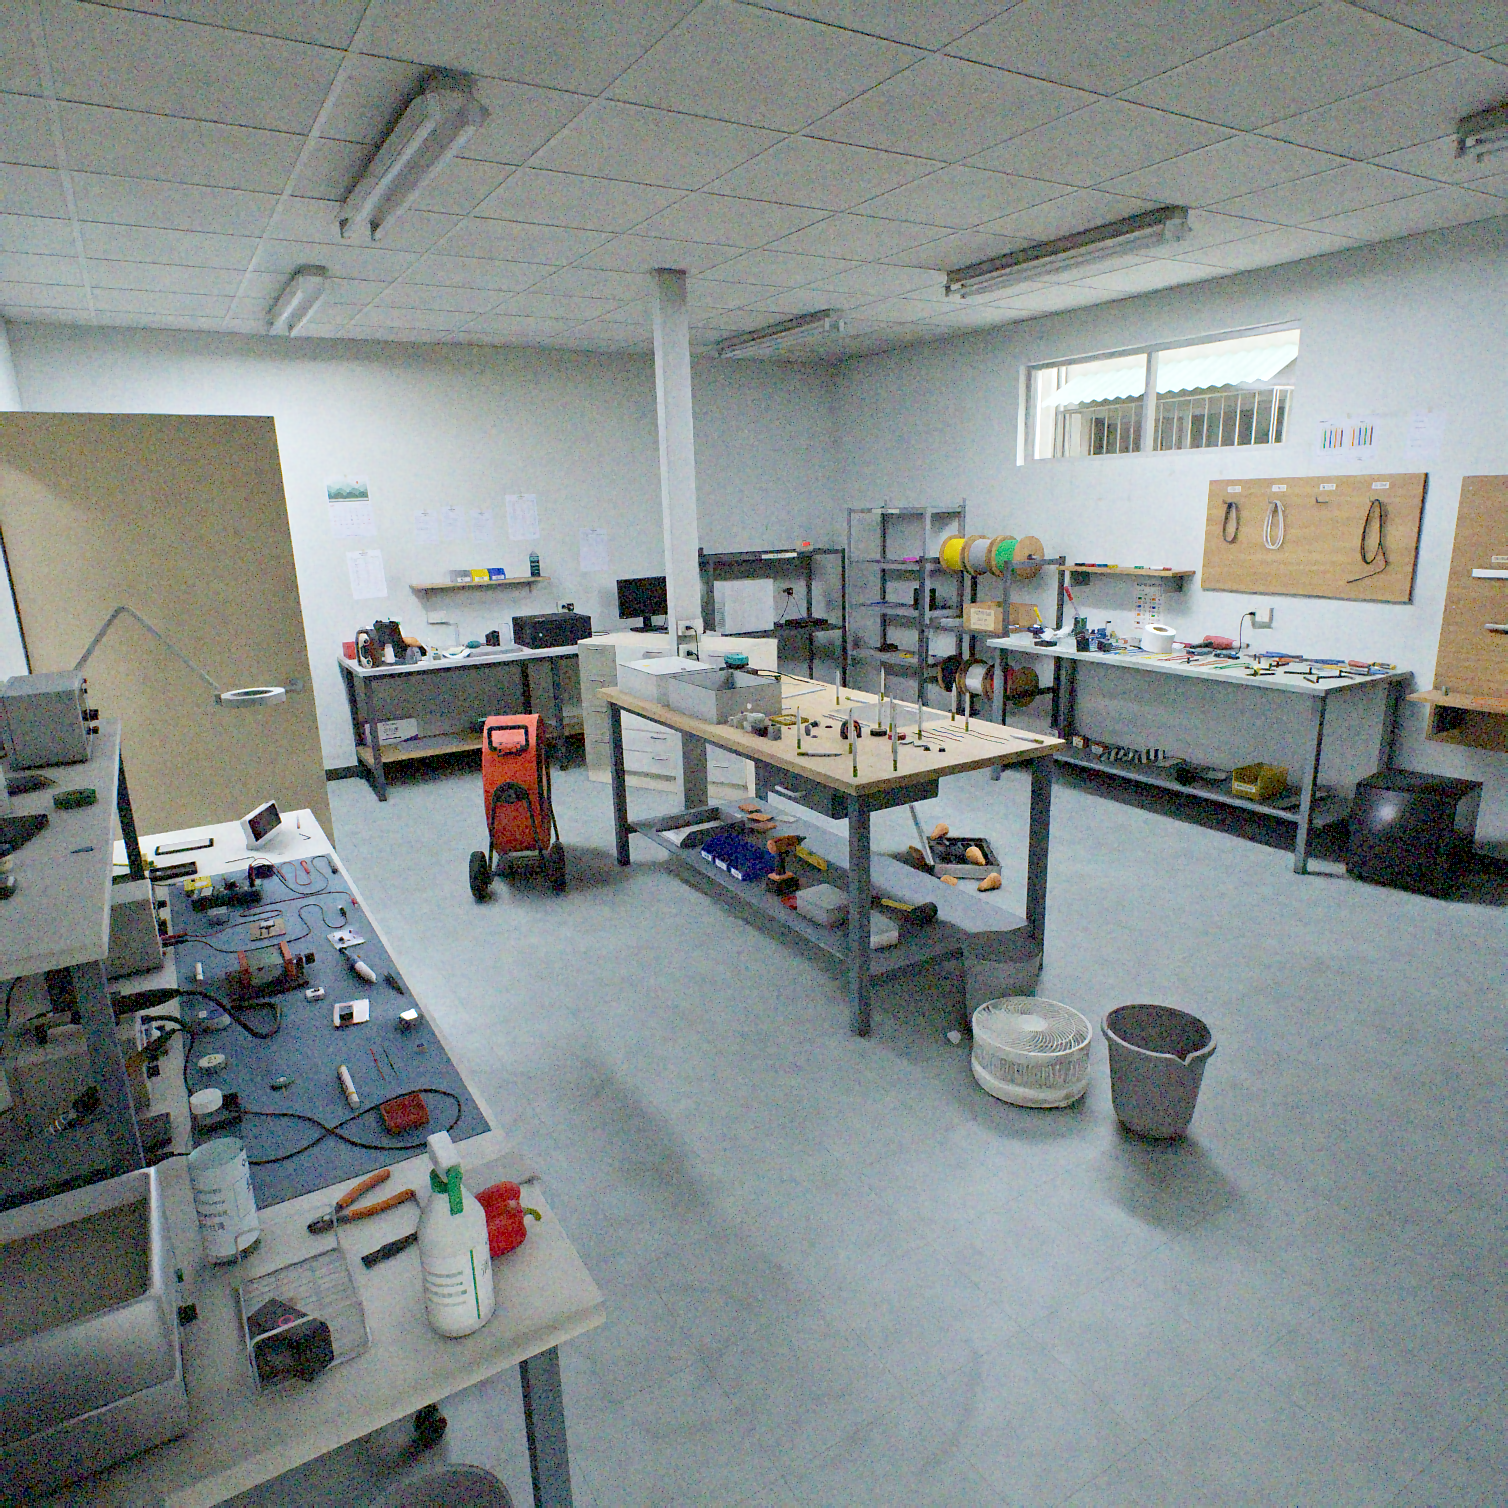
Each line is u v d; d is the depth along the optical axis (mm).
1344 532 4678
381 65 2333
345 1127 1524
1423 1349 2004
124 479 3687
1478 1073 2926
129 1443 990
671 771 5945
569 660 7174
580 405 6844
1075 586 5955
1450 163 3301
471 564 6678
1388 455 4484
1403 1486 1733
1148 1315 2107
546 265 4316
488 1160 1441
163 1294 998
